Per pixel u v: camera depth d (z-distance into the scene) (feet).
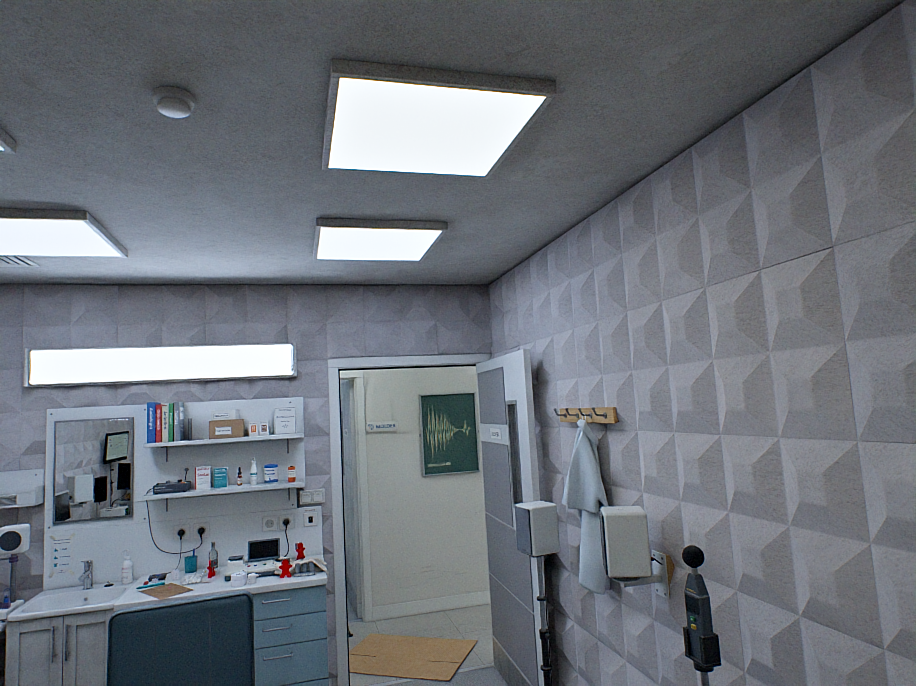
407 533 16.854
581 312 9.297
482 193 7.969
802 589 5.351
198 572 11.159
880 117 4.574
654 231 7.495
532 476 10.325
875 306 4.565
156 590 10.164
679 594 7.105
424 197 7.999
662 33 4.667
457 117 5.595
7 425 11.071
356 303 13.070
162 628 6.561
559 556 10.289
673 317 6.982
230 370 11.978
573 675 10.008
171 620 6.608
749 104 5.903
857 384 4.791
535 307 11.014
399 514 16.859
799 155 5.299
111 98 5.159
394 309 13.288
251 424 11.792
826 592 5.034
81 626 9.696
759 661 5.797
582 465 8.606
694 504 6.871
